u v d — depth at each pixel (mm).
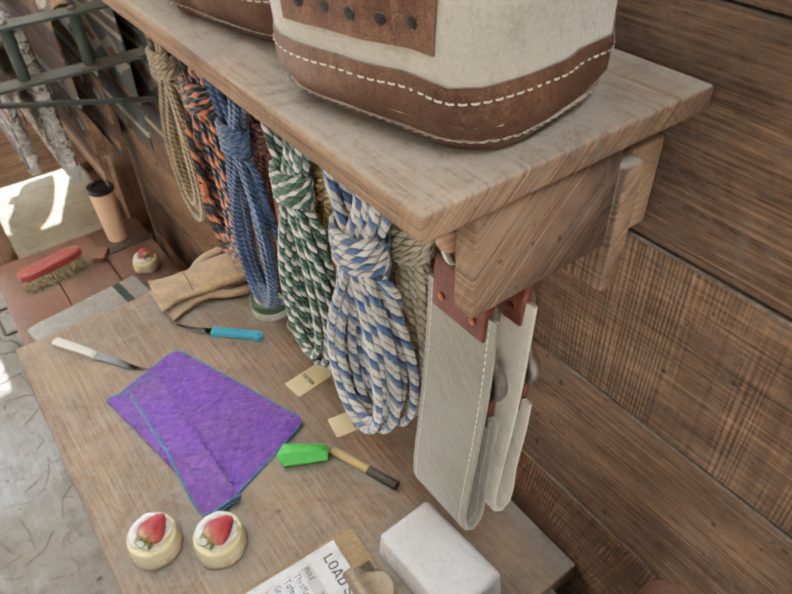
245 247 1120
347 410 927
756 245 554
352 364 914
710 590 781
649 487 794
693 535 765
